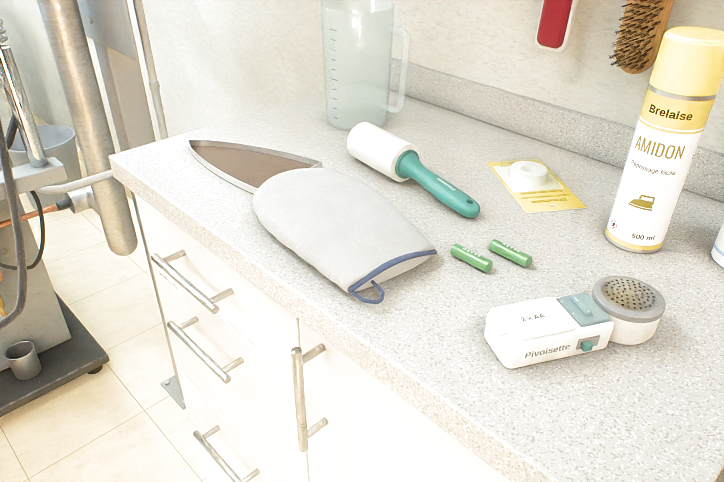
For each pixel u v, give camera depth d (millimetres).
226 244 677
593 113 867
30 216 1438
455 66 1017
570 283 615
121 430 1528
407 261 615
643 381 500
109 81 1142
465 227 707
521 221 721
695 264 648
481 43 961
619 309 519
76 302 1965
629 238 659
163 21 1727
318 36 1249
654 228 645
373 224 644
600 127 848
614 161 853
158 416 1567
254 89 1512
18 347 1600
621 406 476
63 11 1008
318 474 811
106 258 2183
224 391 975
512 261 648
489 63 964
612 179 821
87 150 1149
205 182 797
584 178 822
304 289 600
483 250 666
